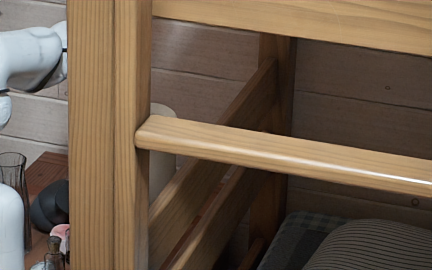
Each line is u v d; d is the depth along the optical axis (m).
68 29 1.673
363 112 2.787
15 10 2.949
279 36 2.676
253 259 2.798
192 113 2.917
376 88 2.755
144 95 1.655
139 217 1.718
